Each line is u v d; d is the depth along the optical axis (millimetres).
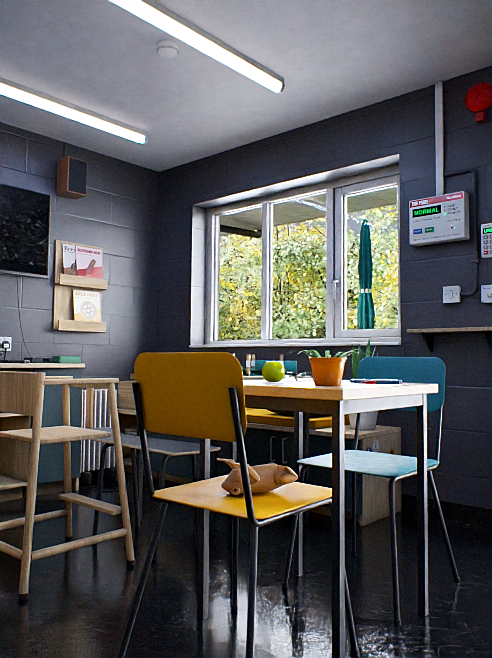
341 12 2534
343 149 3547
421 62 2953
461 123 3066
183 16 2574
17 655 1598
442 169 3102
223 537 2673
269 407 1686
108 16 2579
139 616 1846
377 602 1969
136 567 2280
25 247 3752
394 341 3435
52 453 3462
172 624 1793
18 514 3035
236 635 1725
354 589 2079
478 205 2986
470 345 2978
